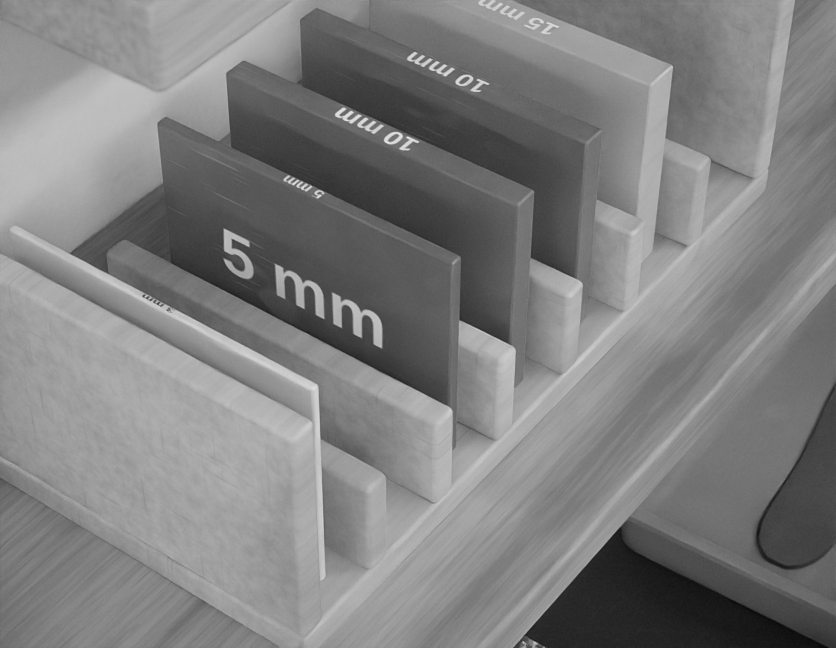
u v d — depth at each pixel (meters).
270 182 0.648
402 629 0.634
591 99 0.705
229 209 0.670
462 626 0.635
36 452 0.653
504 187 0.643
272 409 0.565
